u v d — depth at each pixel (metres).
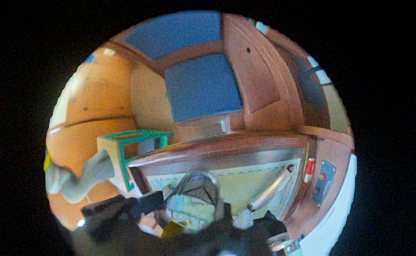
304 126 0.080
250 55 0.093
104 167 0.341
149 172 0.193
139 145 0.842
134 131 0.782
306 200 0.113
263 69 0.099
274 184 0.117
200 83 0.343
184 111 0.430
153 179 0.198
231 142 0.108
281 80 0.072
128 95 0.788
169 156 0.133
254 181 0.149
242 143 0.105
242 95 0.340
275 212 0.169
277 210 0.166
